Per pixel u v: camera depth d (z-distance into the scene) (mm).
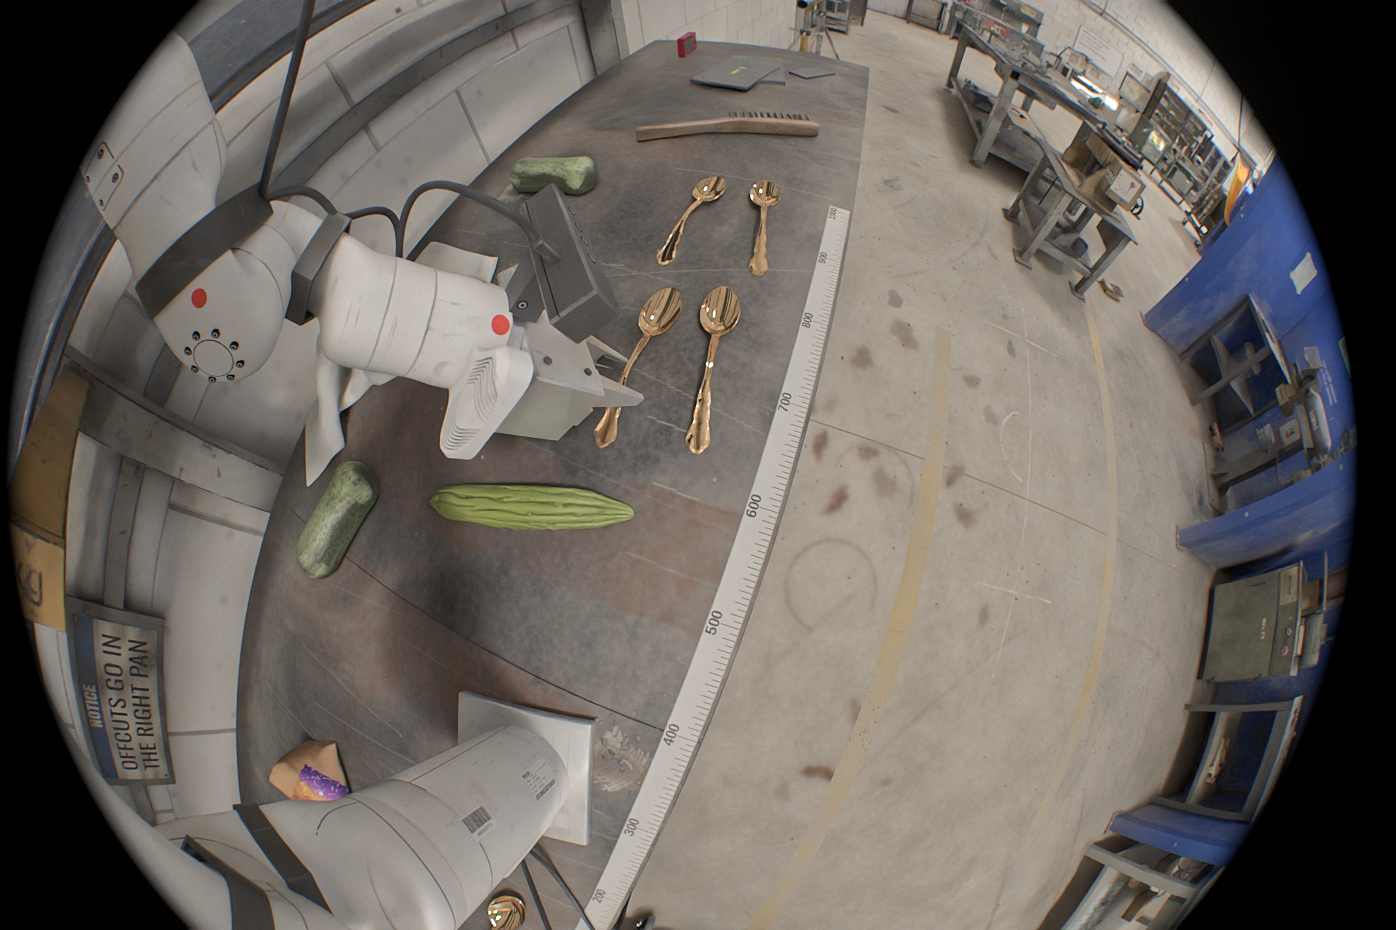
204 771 211
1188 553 961
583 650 313
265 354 129
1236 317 673
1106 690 883
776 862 874
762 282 410
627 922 808
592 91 615
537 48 541
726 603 317
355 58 243
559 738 279
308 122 253
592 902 232
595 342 337
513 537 345
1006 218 1600
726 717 1047
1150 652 877
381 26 234
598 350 342
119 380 129
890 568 1141
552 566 335
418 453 377
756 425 361
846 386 1327
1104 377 1278
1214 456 1048
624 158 505
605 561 334
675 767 278
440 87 421
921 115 1995
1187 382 1231
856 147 497
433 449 377
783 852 886
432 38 330
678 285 414
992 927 573
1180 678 773
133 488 169
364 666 312
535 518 313
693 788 982
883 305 1424
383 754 282
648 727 291
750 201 454
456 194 604
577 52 648
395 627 324
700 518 340
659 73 629
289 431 450
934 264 1488
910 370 1333
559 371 249
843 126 522
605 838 258
